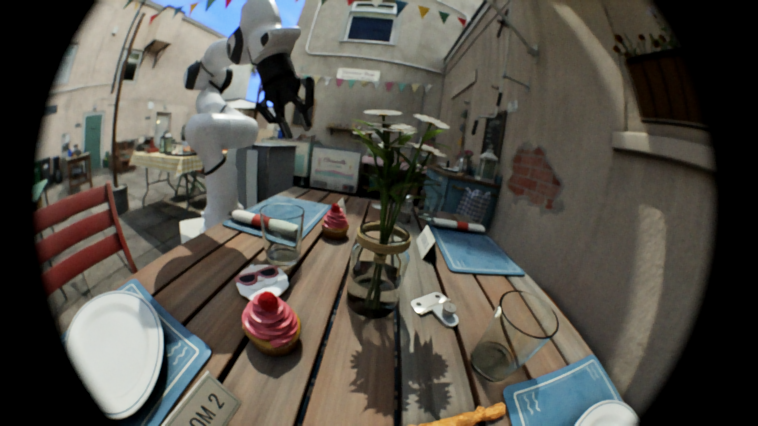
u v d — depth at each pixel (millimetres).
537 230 898
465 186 1411
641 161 244
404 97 3700
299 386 126
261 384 114
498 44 1332
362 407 117
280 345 144
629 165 310
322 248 395
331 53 3452
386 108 3785
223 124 426
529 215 994
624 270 287
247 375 117
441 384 145
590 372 85
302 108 343
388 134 186
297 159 3502
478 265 399
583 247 540
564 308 548
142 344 65
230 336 152
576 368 106
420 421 103
